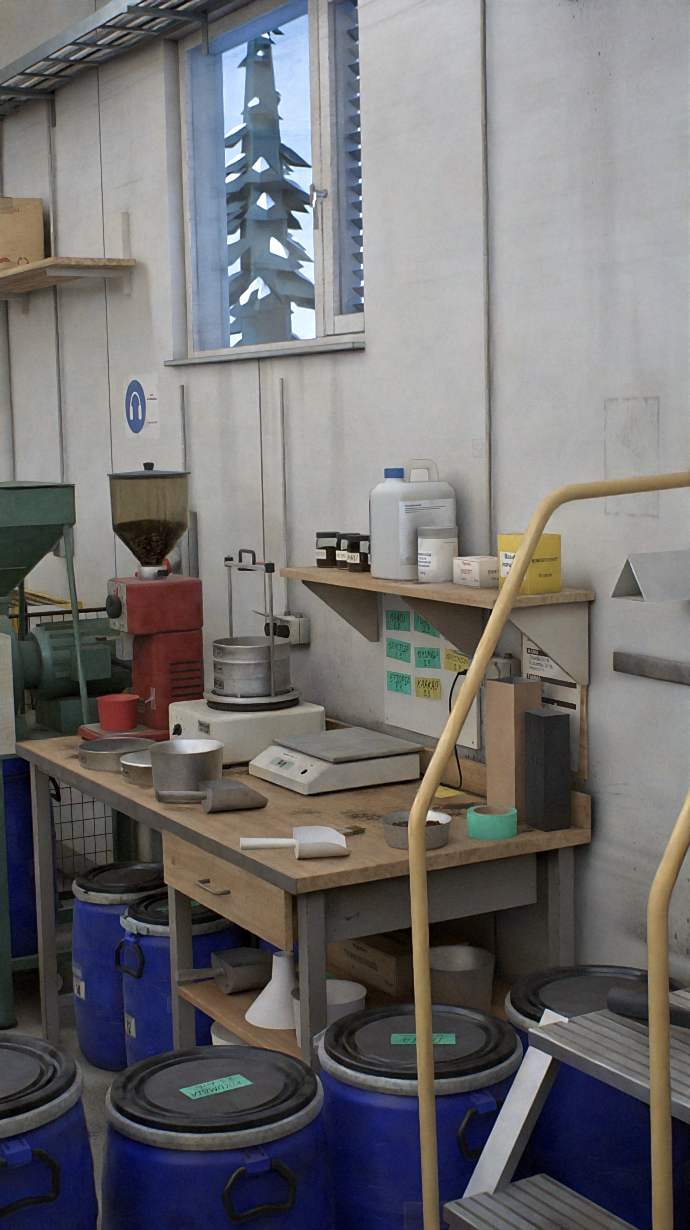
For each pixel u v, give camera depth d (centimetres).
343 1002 352.3
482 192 371.3
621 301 335.8
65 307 608.3
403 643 417.1
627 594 319.0
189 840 363.7
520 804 360.4
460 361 387.7
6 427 668.7
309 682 465.1
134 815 401.9
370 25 410.8
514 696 356.7
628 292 333.7
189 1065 293.8
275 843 333.6
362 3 413.2
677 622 328.5
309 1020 327.5
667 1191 214.1
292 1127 272.6
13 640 496.8
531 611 345.0
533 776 354.0
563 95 346.9
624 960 351.3
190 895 366.8
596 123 338.3
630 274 332.8
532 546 261.5
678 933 335.4
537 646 347.1
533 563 343.8
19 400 660.3
